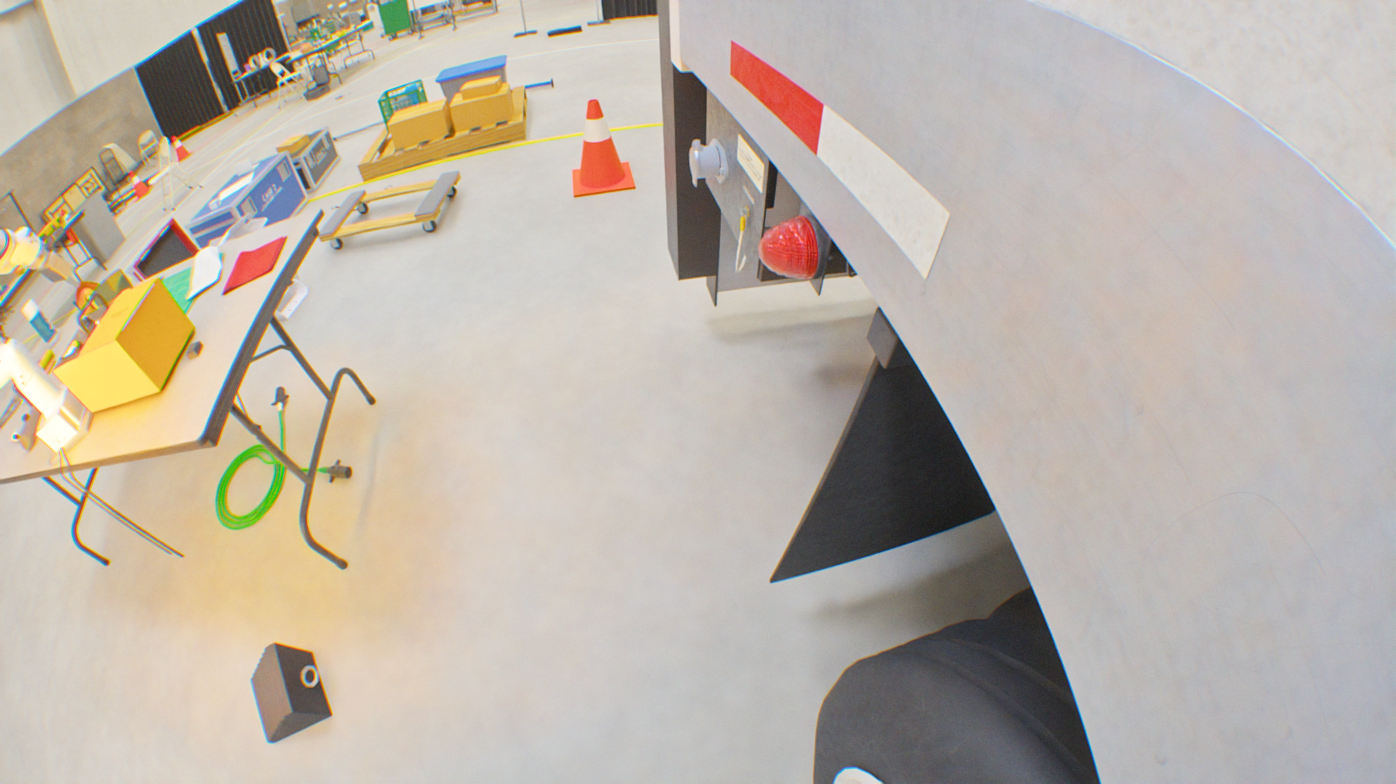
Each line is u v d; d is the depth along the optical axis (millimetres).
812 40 343
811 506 644
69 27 2888
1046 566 196
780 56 412
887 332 370
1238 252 82
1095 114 128
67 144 3905
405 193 2392
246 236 1008
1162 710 105
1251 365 83
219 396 632
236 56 6366
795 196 1361
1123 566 144
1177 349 115
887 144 288
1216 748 70
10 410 602
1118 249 137
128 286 766
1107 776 124
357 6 12747
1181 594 110
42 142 3208
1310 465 59
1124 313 140
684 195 1213
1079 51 123
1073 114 139
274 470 1351
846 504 667
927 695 400
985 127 195
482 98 2724
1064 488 184
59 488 847
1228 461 94
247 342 728
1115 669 139
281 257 899
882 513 744
